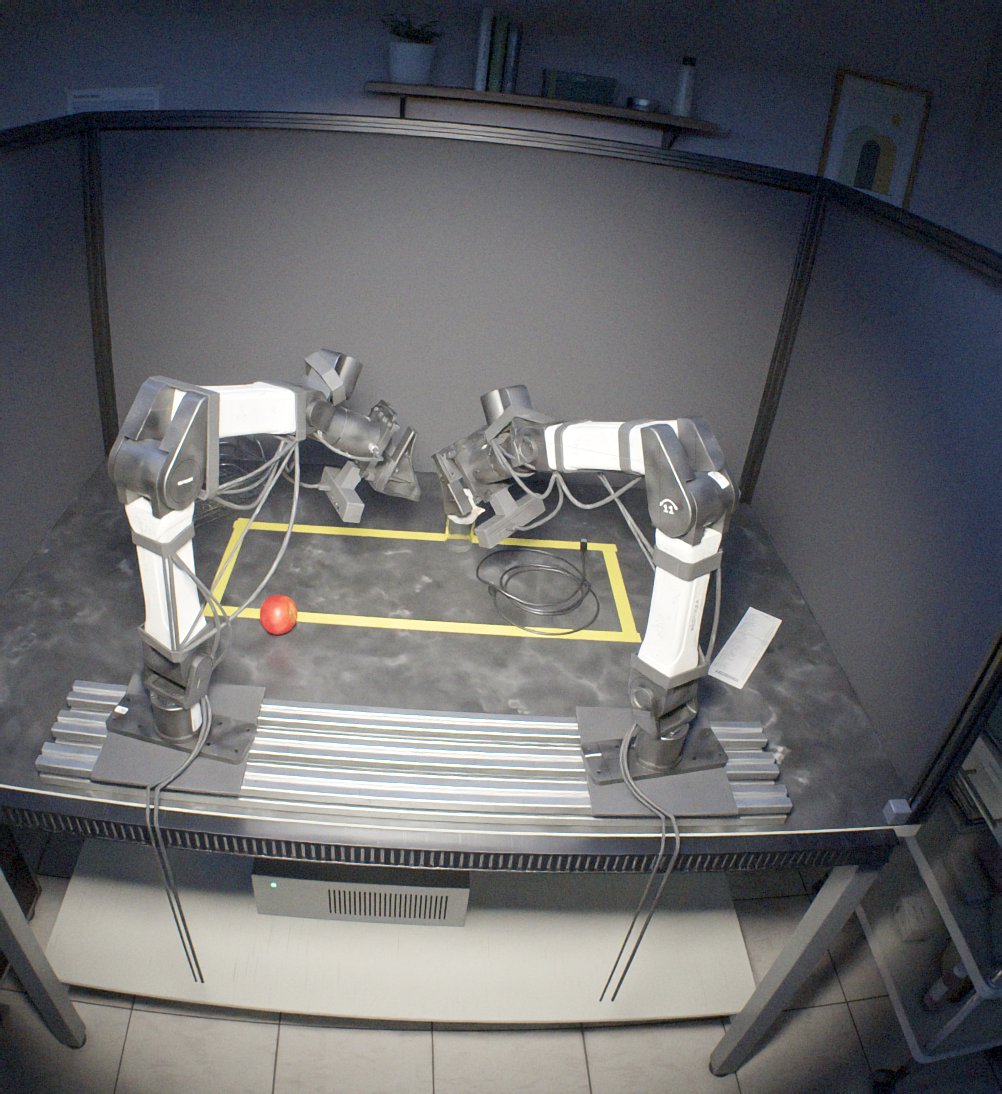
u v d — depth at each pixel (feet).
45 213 4.239
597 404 5.788
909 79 6.411
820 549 4.964
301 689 3.964
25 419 4.360
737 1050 4.890
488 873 5.693
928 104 6.482
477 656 4.335
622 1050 5.306
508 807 3.353
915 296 3.959
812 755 3.933
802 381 5.344
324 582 4.731
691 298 5.402
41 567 4.501
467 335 5.481
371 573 4.861
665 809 3.372
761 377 5.723
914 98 6.474
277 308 5.306
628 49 6.251
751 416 5.882
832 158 6.773
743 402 5.821
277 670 4.056
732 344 5.585
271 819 3.289
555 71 5.926
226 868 5.421
